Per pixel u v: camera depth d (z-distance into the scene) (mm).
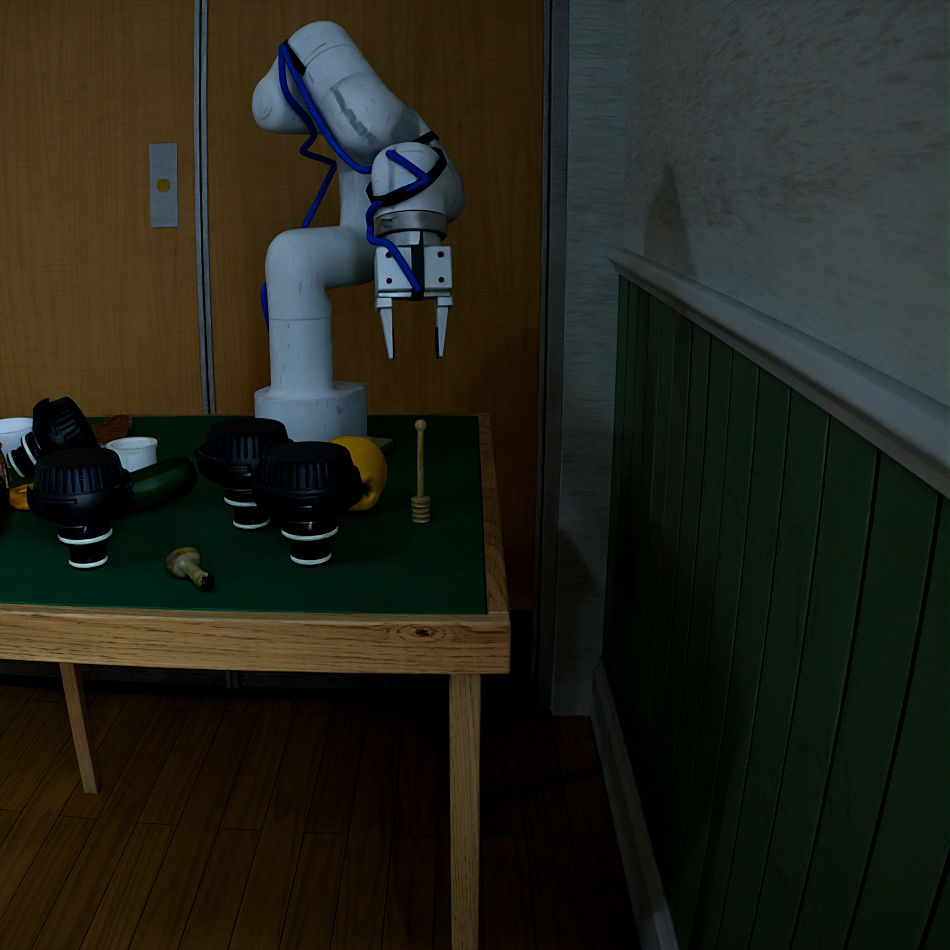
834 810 693
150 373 1863
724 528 1047
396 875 1532
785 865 794
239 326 1841
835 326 732
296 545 943
